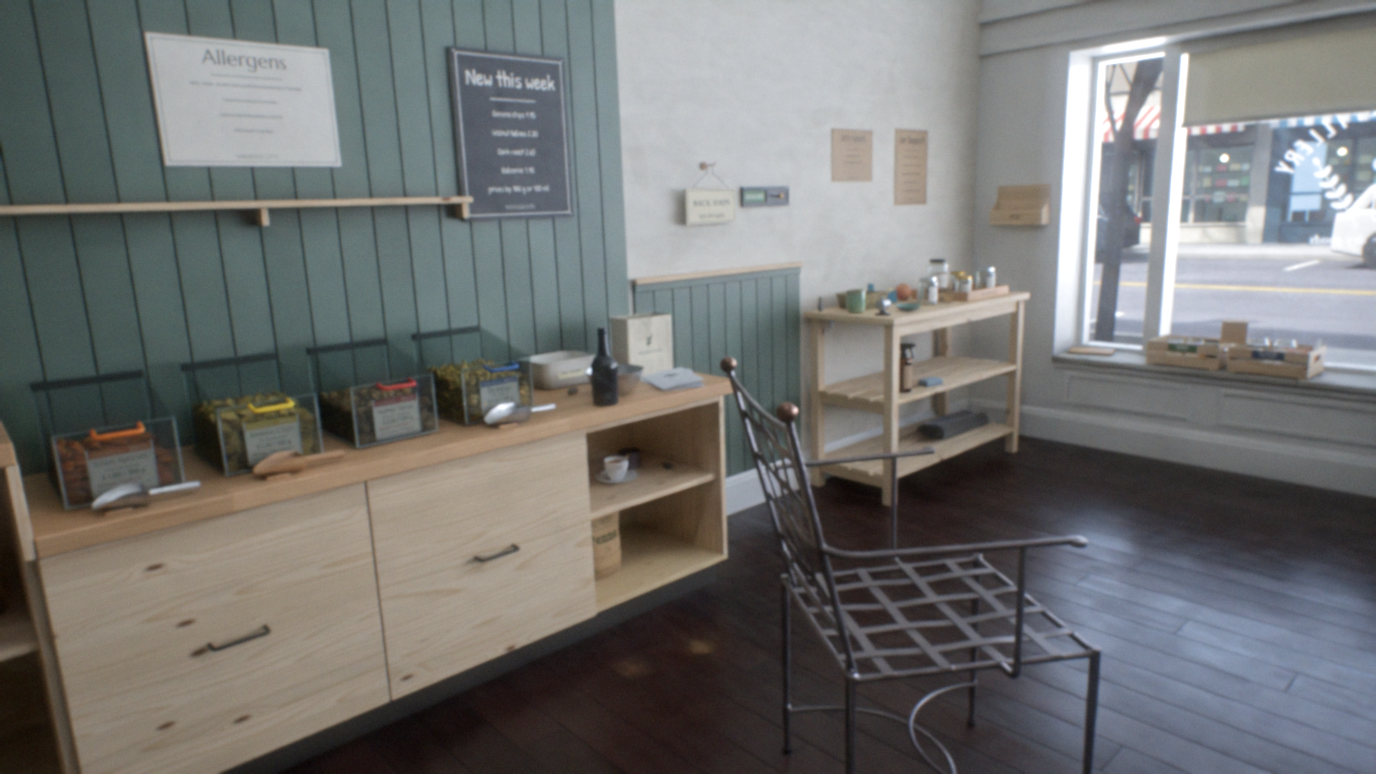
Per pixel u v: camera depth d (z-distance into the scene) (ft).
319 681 6.409
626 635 8.446
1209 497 11.620
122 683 5.529
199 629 5.800
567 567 7.845
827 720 6.930
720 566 9.988
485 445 6.993
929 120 13.770
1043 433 14.722
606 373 7.814
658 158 10.126
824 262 12.446
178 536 5.640
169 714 5.741
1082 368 14.051
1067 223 14.132
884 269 13.465
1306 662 7.506
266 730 6.190
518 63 8.561
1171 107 13.154
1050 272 14.235
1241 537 10.248
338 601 6.429
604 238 9.602
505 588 7.419
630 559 9.325
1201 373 12.680
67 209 6.100
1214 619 8.318
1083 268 14.668
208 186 6.897
